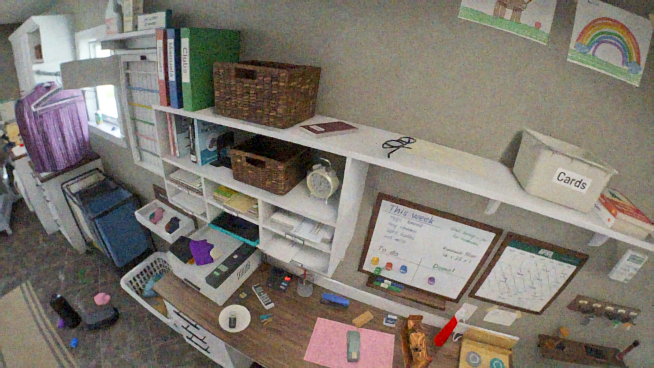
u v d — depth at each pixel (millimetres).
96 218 1419
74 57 1509
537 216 755
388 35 728
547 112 624
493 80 660
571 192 499
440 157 696
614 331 744
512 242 819
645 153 504
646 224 396
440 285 1023
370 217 1032
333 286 1276
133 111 1396
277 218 899
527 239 785
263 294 1188
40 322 1188
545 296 837
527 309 891
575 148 586
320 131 721
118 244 1622
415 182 897
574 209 512
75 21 1375
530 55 584
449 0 614
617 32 430
